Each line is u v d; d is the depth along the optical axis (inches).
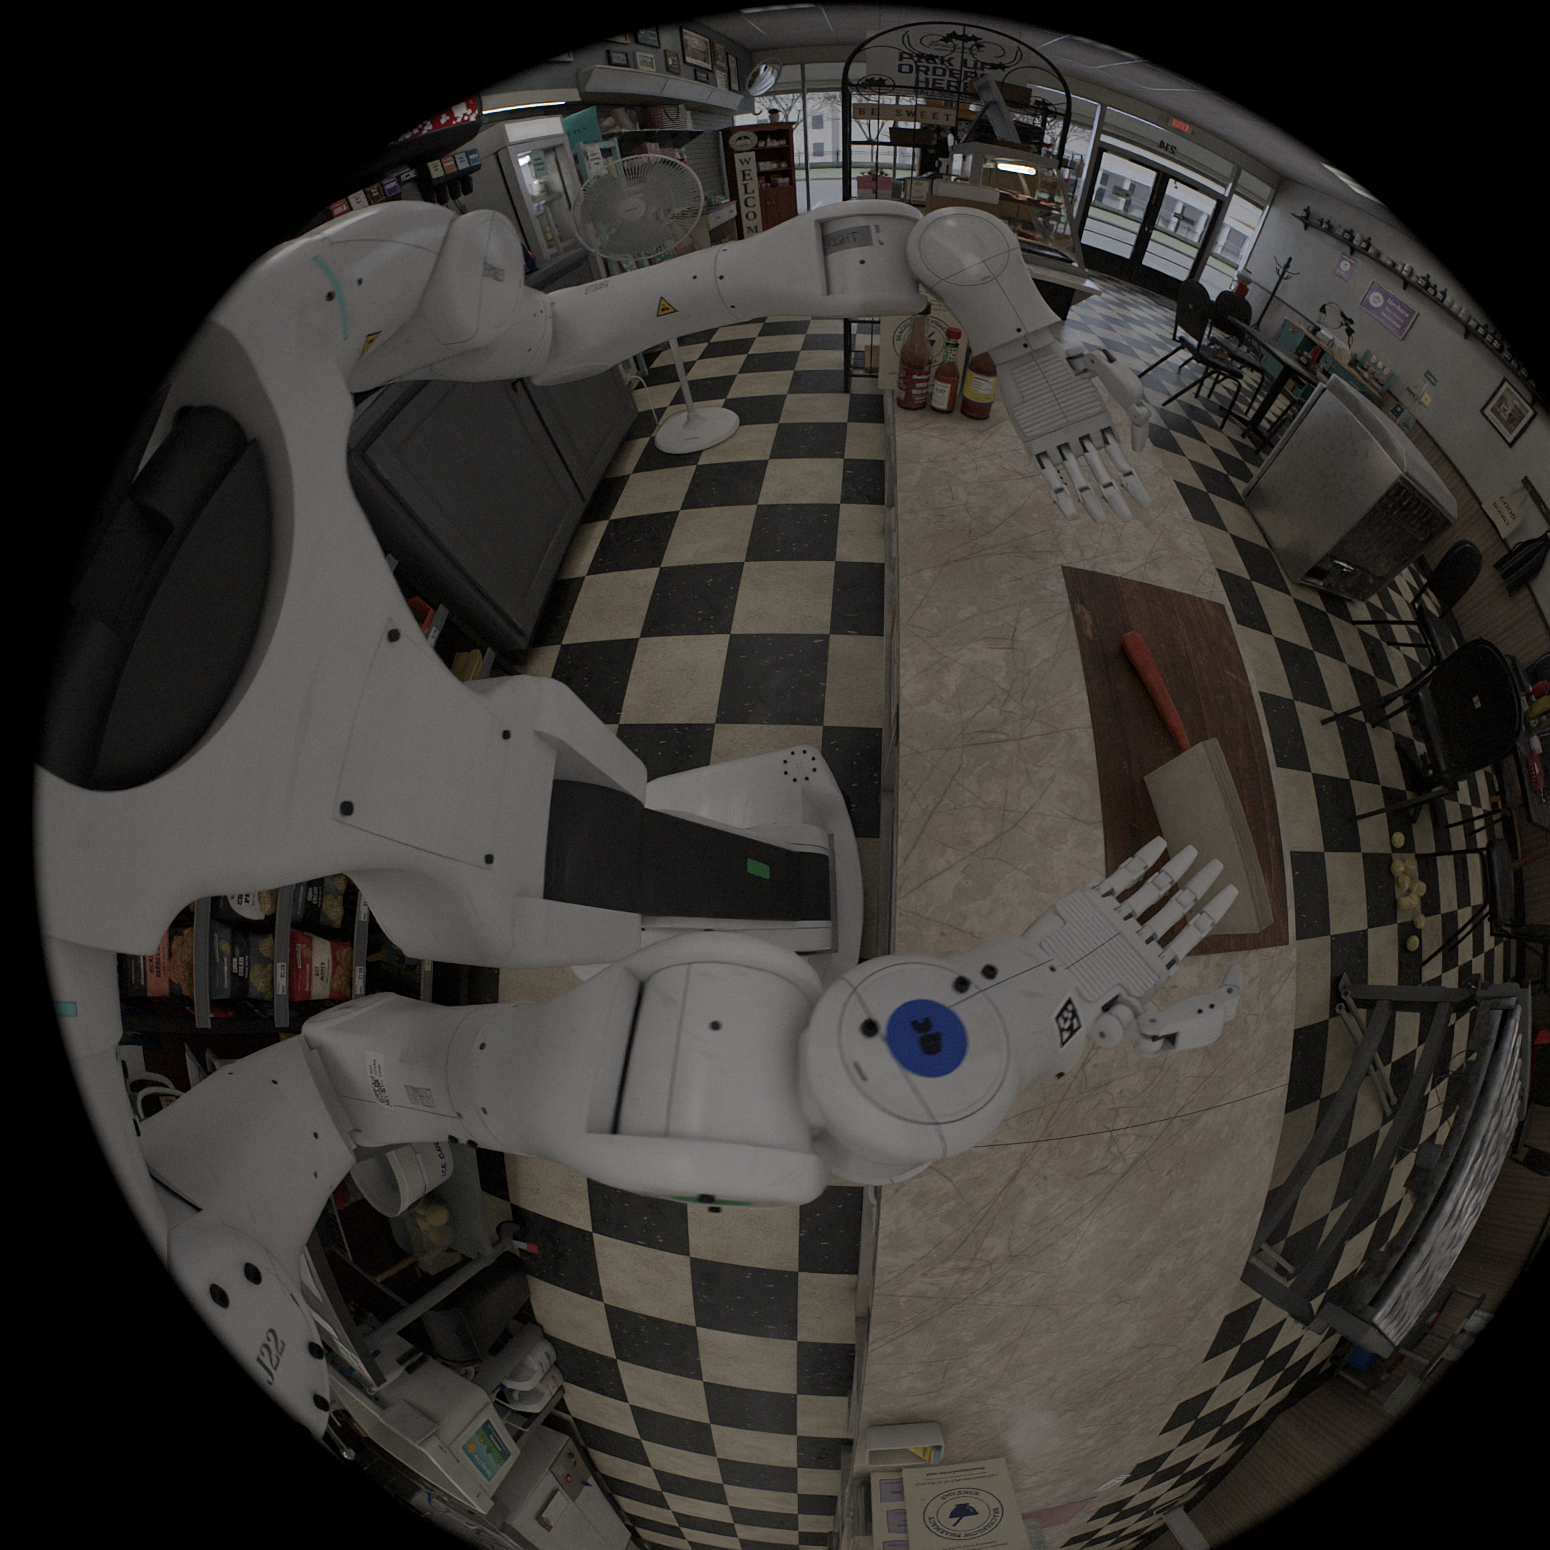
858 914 33.54
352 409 2.60
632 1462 22.88
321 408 2.00
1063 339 28.99
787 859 27.63
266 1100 3.34
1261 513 59.81
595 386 46.54
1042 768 17.93
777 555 56.64
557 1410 25.81
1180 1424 21.94
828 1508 20.72
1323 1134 30.19
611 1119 5.28
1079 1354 11.37
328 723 4.04
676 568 56.45
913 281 7.90
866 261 7.14
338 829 4.34
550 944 10.39
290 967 20.60
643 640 53.67
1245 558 59.54
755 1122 5.14
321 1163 3.91
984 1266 13.19
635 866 16.56
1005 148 12.08
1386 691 54.29
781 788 33.44
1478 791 49.64
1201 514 61.73
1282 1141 37.61
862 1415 10.75
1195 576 20.80
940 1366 11.69
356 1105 6.17
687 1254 36.82
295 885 22.83
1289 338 68.87
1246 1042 15.04
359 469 18.57
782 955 6.97
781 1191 4.64
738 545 57.22
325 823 4.07
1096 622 19.64
